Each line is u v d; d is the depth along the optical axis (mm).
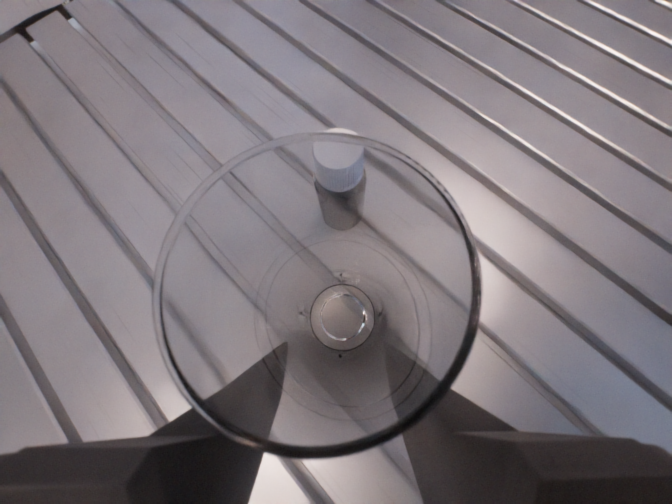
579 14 275
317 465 169
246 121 266
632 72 250
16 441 180
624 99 242
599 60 256
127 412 183
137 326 200
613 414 171
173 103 262
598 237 205
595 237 205
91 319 208
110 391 187
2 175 258
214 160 254
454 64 262
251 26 289
